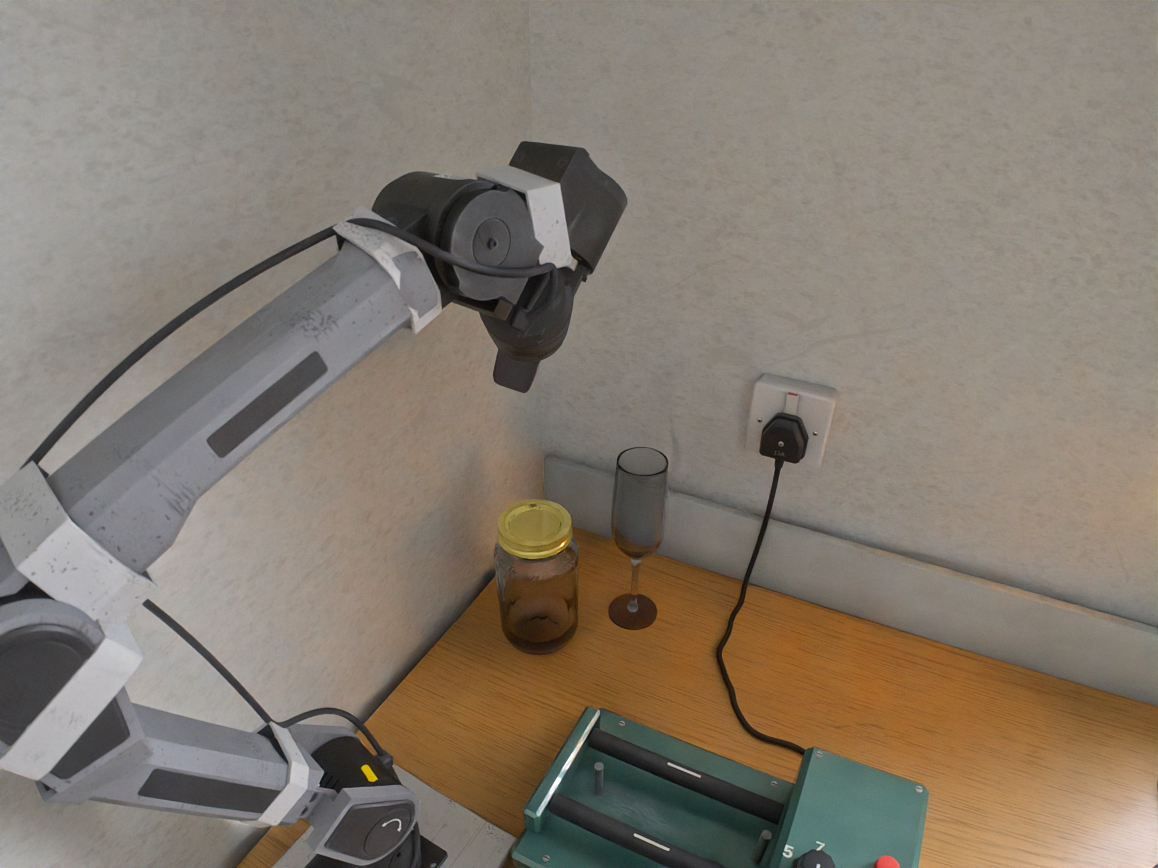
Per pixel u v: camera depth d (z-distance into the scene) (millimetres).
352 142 487
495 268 332
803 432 686
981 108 502
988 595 680
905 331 624
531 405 861
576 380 838
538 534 660
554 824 540
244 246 428
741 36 562
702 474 819
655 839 502
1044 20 448
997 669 700
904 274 599
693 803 555
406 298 315
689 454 813
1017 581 689
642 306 745
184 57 350
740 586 824
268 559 519
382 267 305
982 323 586
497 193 322
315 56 433
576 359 822
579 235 392
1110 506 602
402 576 695
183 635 349
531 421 872
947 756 613
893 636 749
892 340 635
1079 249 516
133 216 353
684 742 608
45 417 336
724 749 632
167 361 399
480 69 596
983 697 670
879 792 492
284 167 439
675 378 771
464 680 704
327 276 309
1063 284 536
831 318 653
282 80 416
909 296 607
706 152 630
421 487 688
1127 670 638
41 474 247
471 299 378
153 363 390
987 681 687
